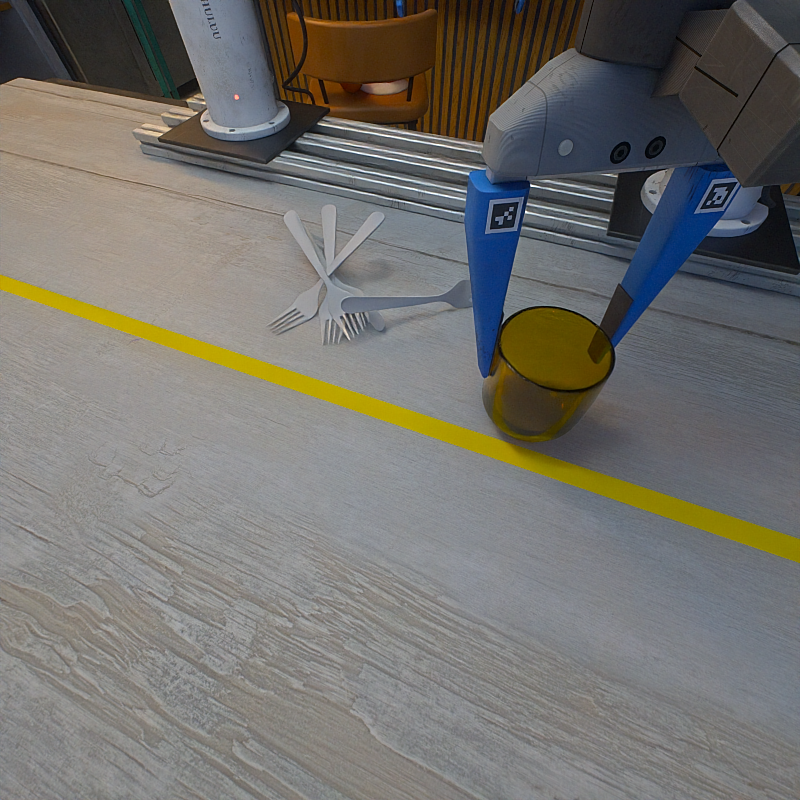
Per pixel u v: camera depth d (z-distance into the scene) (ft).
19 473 0.986
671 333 1.234
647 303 0.783
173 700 0.727
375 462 0.994
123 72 7.861
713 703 0.718
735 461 0.987
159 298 1.346
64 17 6.757
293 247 1.501
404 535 0.892
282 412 1.081
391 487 0.957
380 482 0.964
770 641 0.771
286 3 5.283
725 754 0.679
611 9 0.429
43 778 0.669
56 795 0.658
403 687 0.735
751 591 0.821
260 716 0.713
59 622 0.800
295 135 1.777
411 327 1.258
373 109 3.717
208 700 0.727
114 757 0.684
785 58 0.287
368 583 0.836
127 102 2.302
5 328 1.272
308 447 1.020
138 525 0.910
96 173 1.835
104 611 0.811
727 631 0.781
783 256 1.256
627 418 1.061
